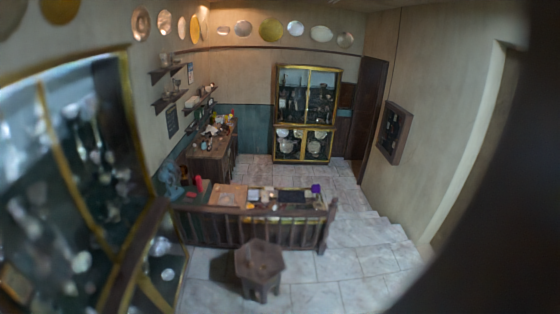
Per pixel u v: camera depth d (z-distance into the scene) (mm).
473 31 1224
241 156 4698
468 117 1470
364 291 1705
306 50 3756
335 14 3434
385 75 3018
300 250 2149
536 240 107
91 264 811
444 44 1656
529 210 126
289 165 4499
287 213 1771
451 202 1846
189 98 2968
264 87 4100
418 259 1978
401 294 351
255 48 3717
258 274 1371
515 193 150
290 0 3154
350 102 4302
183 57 2548
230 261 1960
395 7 2411
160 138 2151
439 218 1953
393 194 2794
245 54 3761
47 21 488
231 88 4070
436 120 1935
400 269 1894
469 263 205
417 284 310
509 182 161
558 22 56
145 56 1637
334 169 4462
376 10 2942
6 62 316
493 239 173
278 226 1870
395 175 2774
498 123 180
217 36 3549
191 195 2015
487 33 1071
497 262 157
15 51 352
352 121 4359
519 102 143
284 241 2067
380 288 1718
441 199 1819
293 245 2051
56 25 562
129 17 1241
